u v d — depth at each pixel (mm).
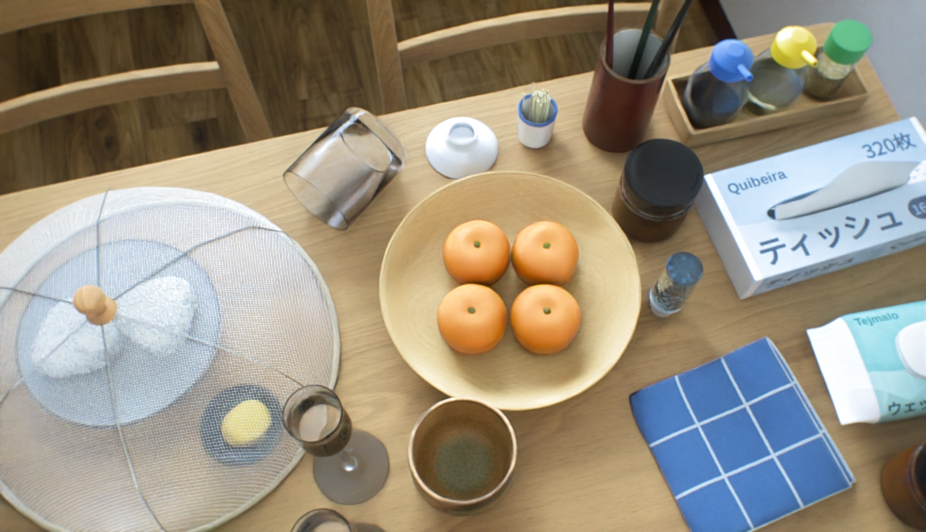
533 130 829
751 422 743
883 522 717
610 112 803
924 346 727
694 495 714
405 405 754
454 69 1757
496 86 1741
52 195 837
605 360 744
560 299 743
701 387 755
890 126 823
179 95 1724
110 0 933
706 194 805
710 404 748
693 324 789
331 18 1808
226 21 967
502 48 1780
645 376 768
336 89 1734
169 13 1809
